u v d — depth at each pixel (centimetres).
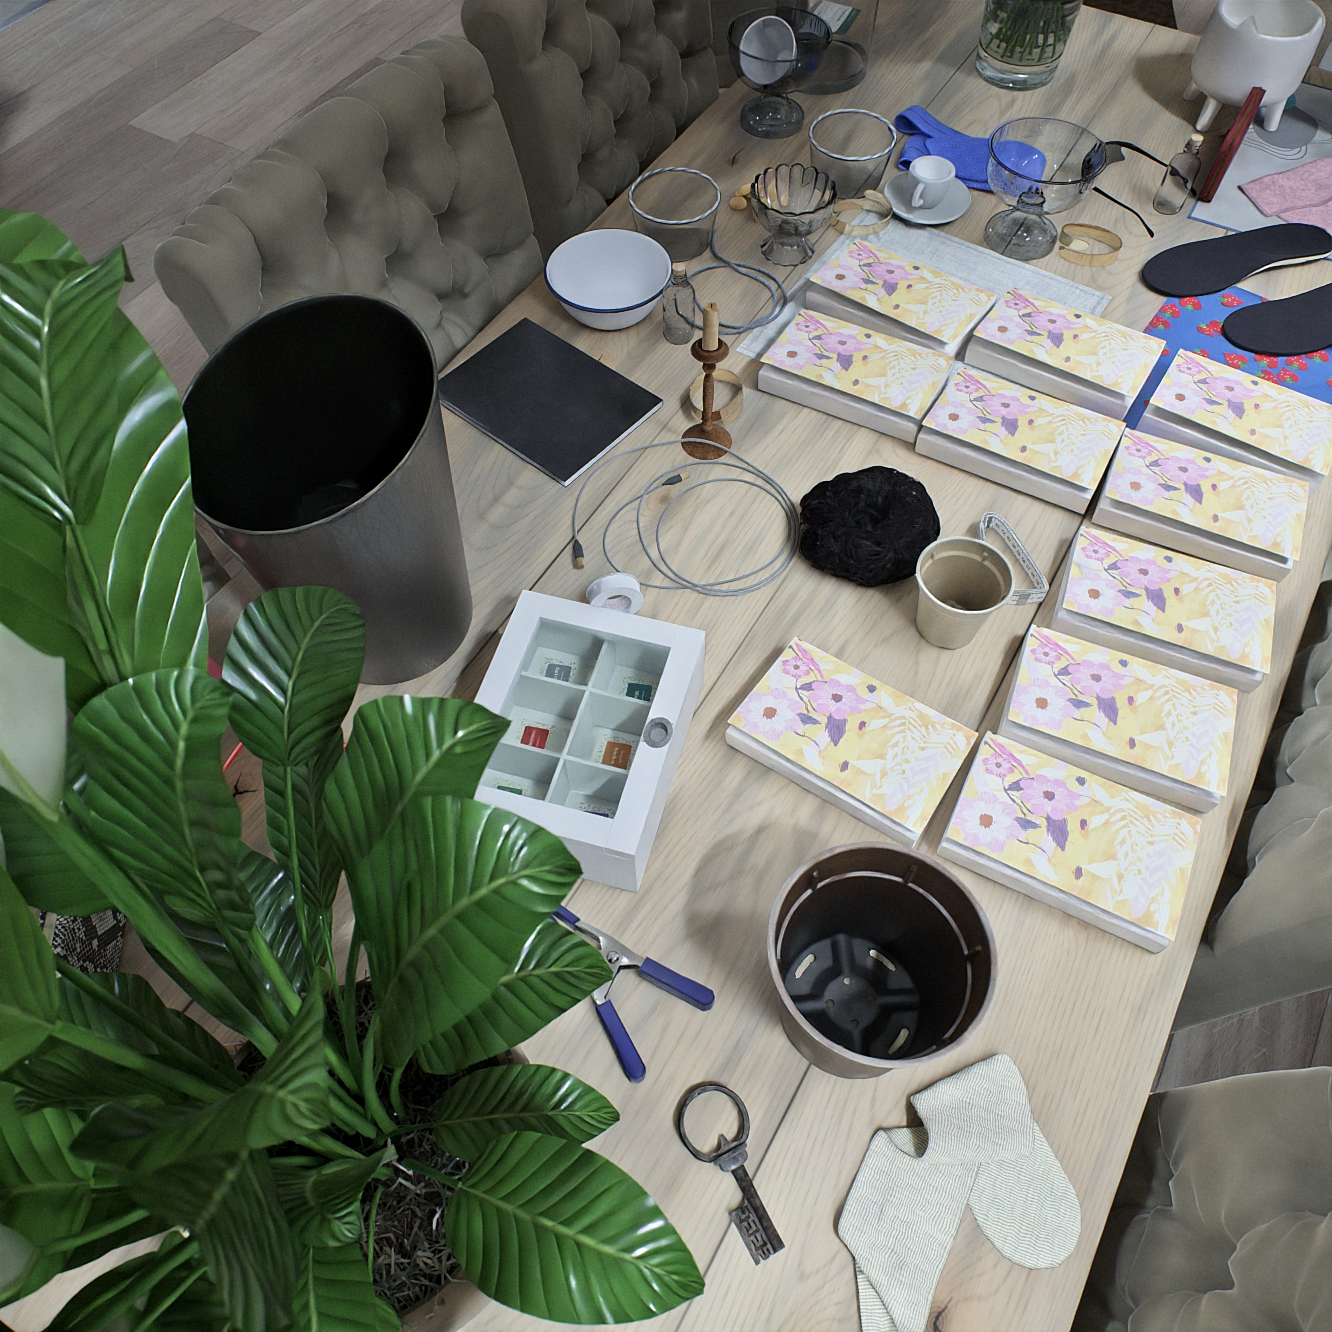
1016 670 103.2
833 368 121.6
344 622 50.8
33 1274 37.5
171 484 42.4
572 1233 43.9
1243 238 138.1
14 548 37.5
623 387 124.5
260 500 95.8
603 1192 44.0
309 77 303.9
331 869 55.3
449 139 132.6
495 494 117.1
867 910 85.6
